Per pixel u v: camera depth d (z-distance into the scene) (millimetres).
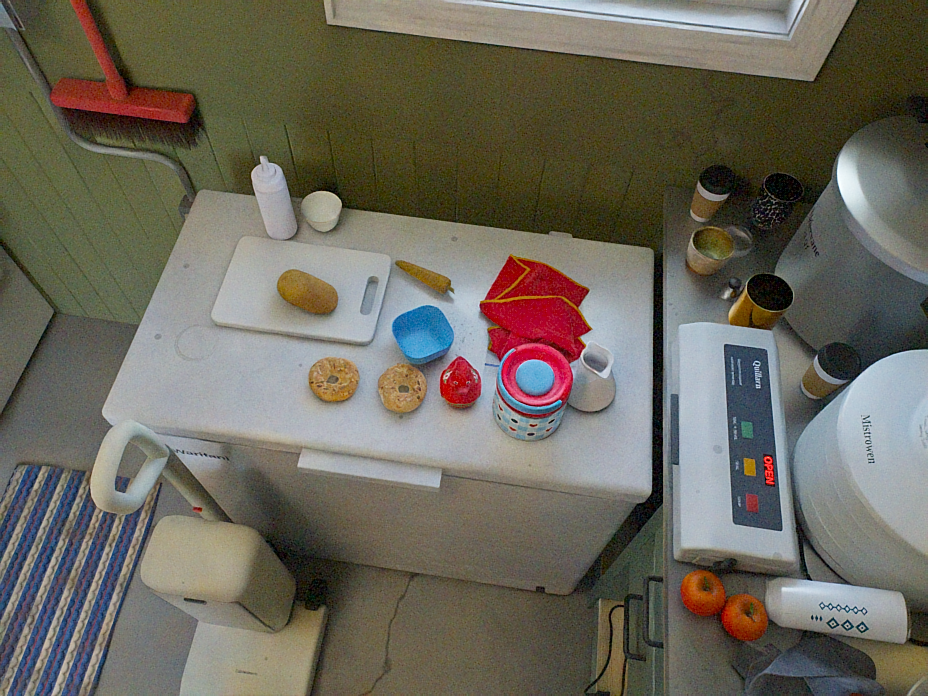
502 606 1911
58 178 1741
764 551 1012
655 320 1811
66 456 2084
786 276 1282
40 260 2069
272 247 1407
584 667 1842
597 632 1775
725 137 1356
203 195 1489
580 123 1375
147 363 1287
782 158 1380
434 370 1298
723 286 1328
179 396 1256
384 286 1369
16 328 2125
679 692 998
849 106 1263
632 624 1381
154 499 2022
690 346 1191
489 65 1294
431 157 1506
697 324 1206
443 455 1216
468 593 1925
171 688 1790
